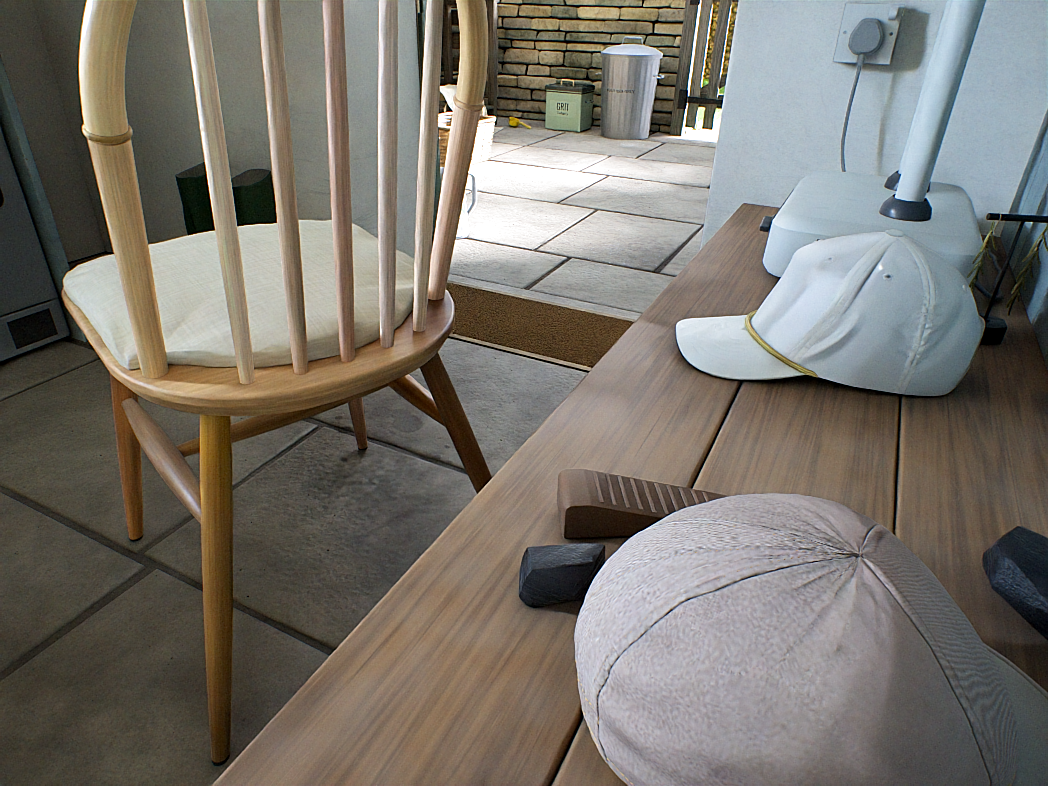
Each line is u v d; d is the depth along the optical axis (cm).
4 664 90.0
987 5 103.0
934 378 62.0
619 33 457.9
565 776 31.8
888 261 61.2
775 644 25.6
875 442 56.8
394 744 32.9
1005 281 91.3
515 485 50.7
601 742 30.6
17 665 90.4
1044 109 105.2
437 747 32.8
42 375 157.2
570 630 39.1
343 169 60.1
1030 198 94.8
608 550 44.9
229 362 69.8
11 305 158.0
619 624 29.2
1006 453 55.7
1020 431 58.7
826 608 26.1
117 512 116.4
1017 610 39.2
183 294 75.4
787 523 30.1
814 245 65.9
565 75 484.4
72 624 96.4
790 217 85.9
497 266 228.0
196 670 89.6
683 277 90.1
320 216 182.0
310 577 104.3
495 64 467.4
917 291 59.8
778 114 122.1
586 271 225.4
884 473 53.0
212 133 52.8
